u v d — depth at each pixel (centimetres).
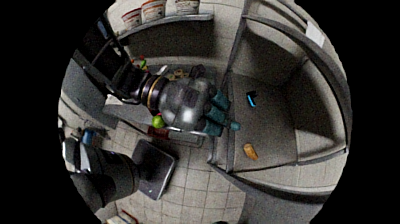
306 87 33.0
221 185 98.4
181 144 118.3
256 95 42.3
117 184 21.8
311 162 19.1
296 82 42.9
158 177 74.1
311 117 29.8
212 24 31.2
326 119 16.6
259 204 56.9
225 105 22.1
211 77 54.3
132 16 9.9
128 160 43.2
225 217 74.3
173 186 93.2
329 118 14.0
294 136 37.0
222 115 21.7
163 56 53.7
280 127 38.7
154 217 62.6
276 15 12.5
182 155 112.4
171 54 52.5
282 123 39.8
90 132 58.0
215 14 24.8
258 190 10.5
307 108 33.7
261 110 41.8
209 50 48.4
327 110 15.7
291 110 50.4
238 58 50.1
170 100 14.7
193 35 38.9
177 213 74.0
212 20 28.8
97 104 65.9
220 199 89.1
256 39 33.5
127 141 109.8
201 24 31.7
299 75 38.1
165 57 54.7
